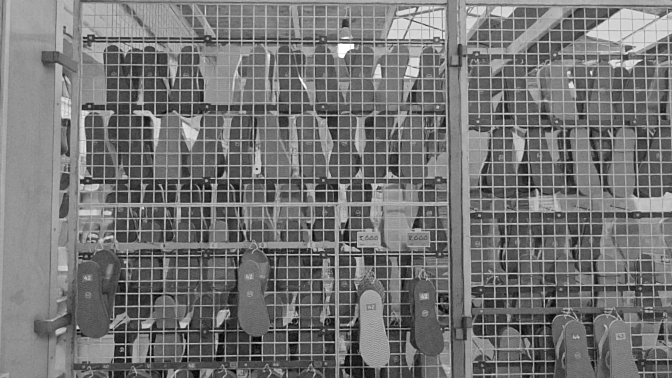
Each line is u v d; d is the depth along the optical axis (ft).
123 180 6.344
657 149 6.673
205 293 6.273
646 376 6.690
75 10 6.371
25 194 5.565
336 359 6.279
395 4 6.535
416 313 5.886
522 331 7.126
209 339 6.304
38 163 5.821
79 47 6.372
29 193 5.641
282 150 6.461
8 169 5.265
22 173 5.510
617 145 6.581
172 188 6.967
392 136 14.516
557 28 11.126
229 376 6.054
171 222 6.765
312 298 6.368
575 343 5.889
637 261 6.513
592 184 6.601
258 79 6.519
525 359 6.739
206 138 6.453
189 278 6.338
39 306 5.834
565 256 6.492
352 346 6.641
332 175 6.467
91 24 7.419
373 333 5.838
